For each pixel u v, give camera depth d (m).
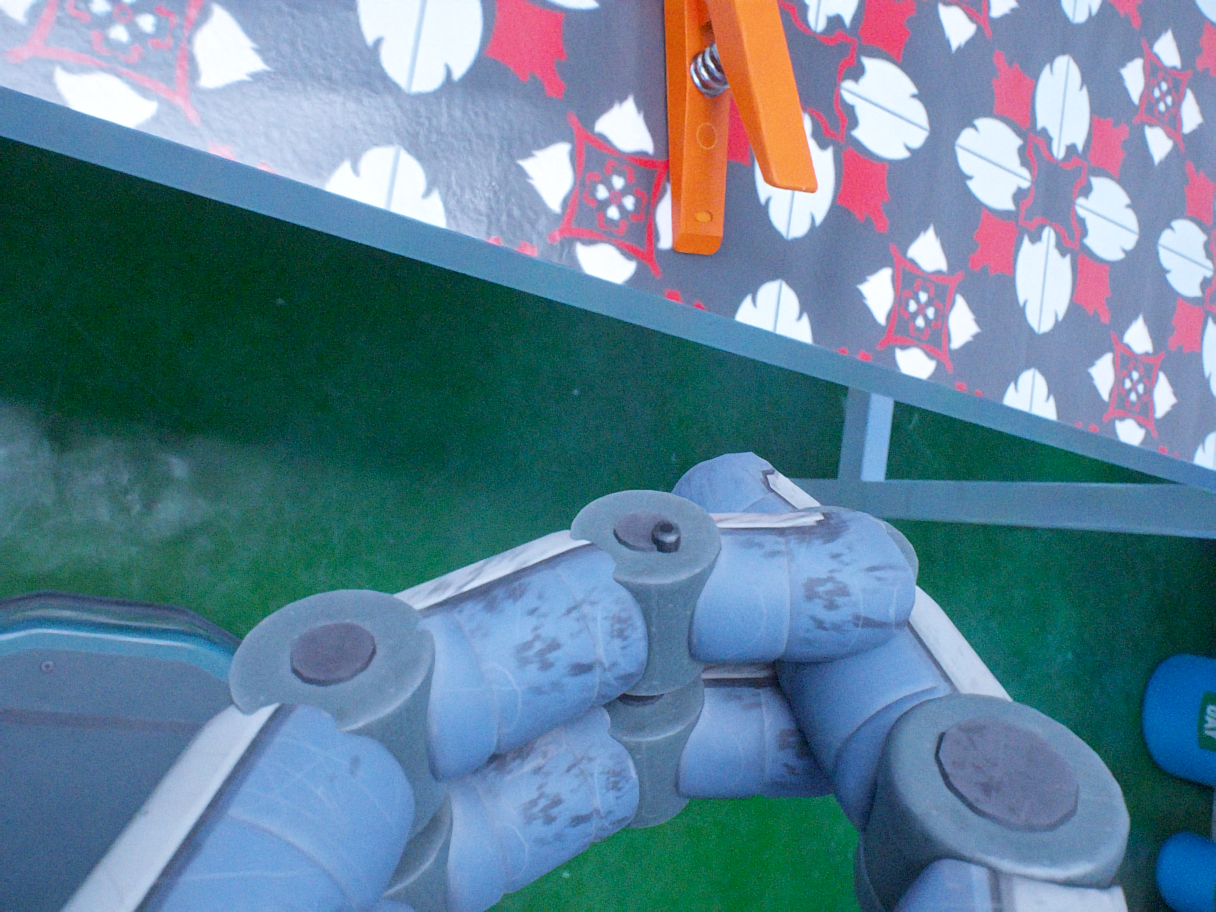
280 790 0.058
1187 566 1.757
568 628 0.074
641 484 1.166
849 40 0.300
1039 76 0.347
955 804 0.068
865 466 1.057
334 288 0.982
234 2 0.208
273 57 0.212
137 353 0.889
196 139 0.203
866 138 0.303
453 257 0.255
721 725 0.090
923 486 0.974
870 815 0.078
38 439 0.848
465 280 1.055
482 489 1.060
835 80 0.297
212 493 0.919
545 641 0.073
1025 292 0.342
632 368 1.162
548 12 0.247
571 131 0.249
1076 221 0.357
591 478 1.130
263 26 0.211
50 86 0.190
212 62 0.205
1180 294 0.391
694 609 0.080
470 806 0.081
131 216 0.889
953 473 1.449
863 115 0.303
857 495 1.053
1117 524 0.788
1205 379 0.399
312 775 0.059
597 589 0.076
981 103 0.331
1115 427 0.367
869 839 0.077
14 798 0.629
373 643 0.069
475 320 1.060
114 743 0.659
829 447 1.323
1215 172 0.405
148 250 0.896
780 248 0.285
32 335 0.848
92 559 0.867
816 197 0.292
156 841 0.055
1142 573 1.687
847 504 1.064
